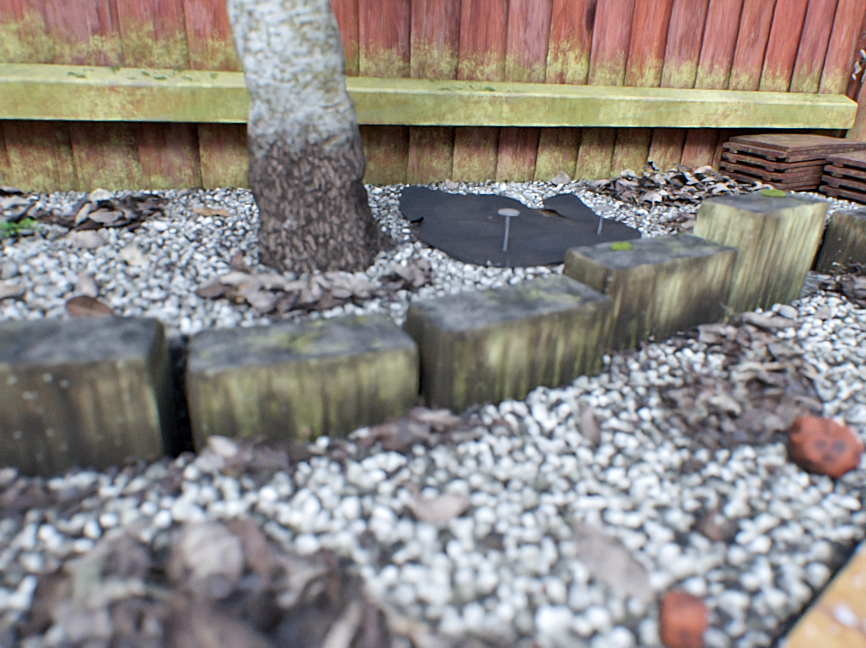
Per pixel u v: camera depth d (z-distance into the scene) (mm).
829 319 812
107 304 598
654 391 599
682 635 328
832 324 792
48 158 990
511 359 571
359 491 457
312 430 515
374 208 1005
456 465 483
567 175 1273
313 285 616
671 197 1143
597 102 1236
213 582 343
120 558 338
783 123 1425
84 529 409
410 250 812
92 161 1010
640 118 1285
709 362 682
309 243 709
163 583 359
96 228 820
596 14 1219
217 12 992
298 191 684
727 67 1385
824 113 1457
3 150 968
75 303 566
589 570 393
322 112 657
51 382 427
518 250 822
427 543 407
